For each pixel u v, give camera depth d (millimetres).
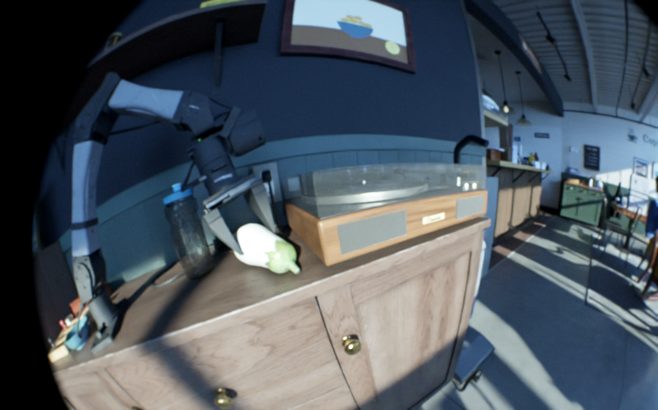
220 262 350
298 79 442
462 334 665
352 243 286
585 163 2884
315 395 343
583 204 3030
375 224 299
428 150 825
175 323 166
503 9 744
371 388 447
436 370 669
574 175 3241
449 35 653
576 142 2877
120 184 197
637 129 1338
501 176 1984
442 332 575
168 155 294
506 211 2296
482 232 515
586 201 2950
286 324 266
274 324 254
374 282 342
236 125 231
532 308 1288
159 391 133
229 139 232
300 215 337
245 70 333
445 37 647
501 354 984
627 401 331
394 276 365
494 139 1504
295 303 254
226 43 233
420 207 345
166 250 365
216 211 236
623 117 1528
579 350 816
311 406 346
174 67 172
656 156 1145
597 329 895
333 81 506
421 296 447
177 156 316
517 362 903
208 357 196
